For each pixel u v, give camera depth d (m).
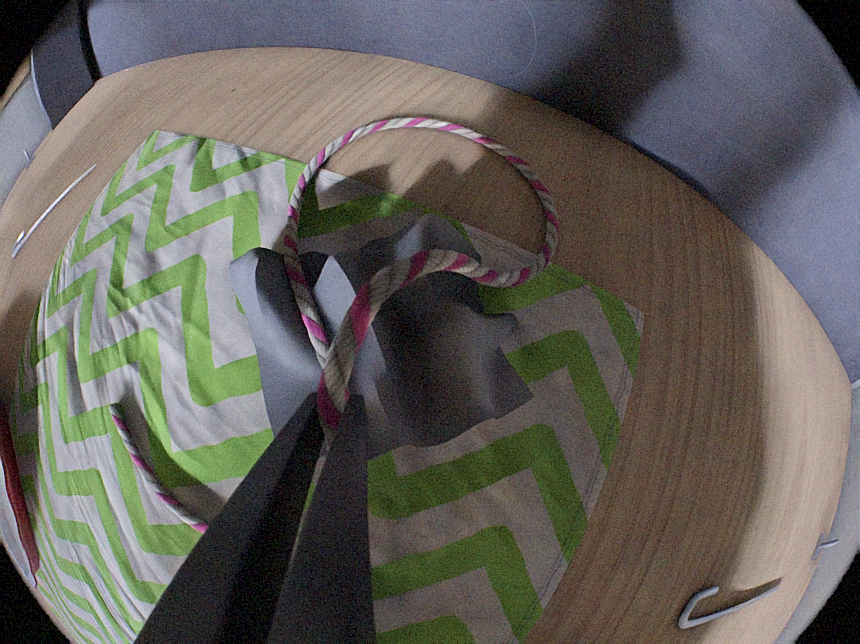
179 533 0.107
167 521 0.108
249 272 0.122
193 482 0.119
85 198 0.177
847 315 0.155
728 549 0.118
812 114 0.071
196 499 0.116
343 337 0.083
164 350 0.141
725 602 0.098
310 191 0.185
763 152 0.150
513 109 0.237
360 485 0.065
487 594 0.115
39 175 0.198
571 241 0.189
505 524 0.129
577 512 0.132
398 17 0.216
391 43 0.246
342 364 0.083
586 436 0.146
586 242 0.190
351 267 0.125
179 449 0.124
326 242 0.172
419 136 0.211
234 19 0.233
